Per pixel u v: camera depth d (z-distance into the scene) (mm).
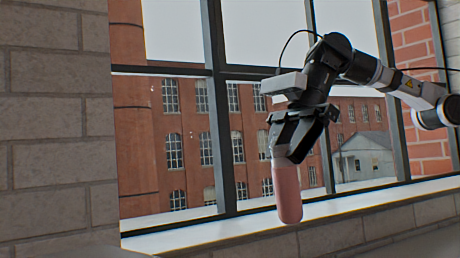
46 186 685
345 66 841
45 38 719
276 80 799
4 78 674
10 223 649
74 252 590
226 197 1130
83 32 759
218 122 1151
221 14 1213
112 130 762
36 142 687
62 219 692
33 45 707
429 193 1266
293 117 818
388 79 877
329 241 1028
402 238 1192
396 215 1192
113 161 754
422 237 1174
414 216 1240
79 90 739
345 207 1123
